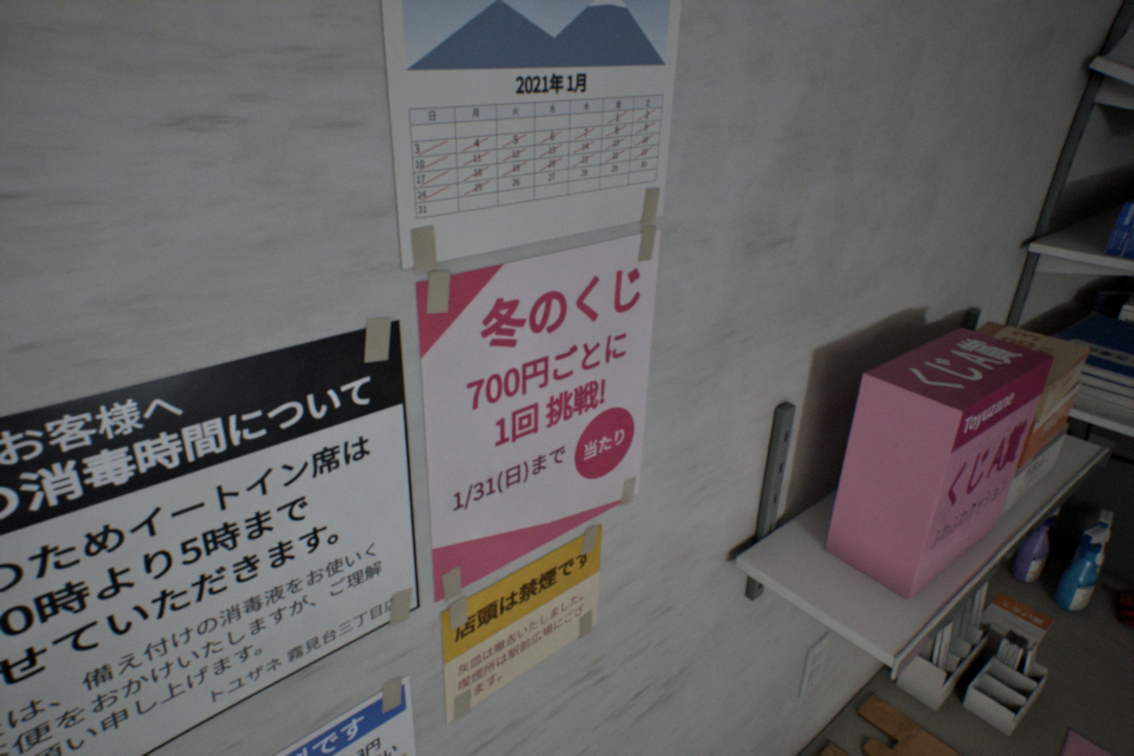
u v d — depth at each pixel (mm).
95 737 491
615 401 734
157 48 383
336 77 446
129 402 430
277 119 432
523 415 652
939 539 929
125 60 376
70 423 414
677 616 981
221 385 462
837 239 922
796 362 962
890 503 919
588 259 640
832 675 1524
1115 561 2070
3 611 429
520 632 759
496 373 613
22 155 364
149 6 376
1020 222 1343
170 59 388
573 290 640
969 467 905
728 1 648
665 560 910
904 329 1161
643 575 887
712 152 704
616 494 790
